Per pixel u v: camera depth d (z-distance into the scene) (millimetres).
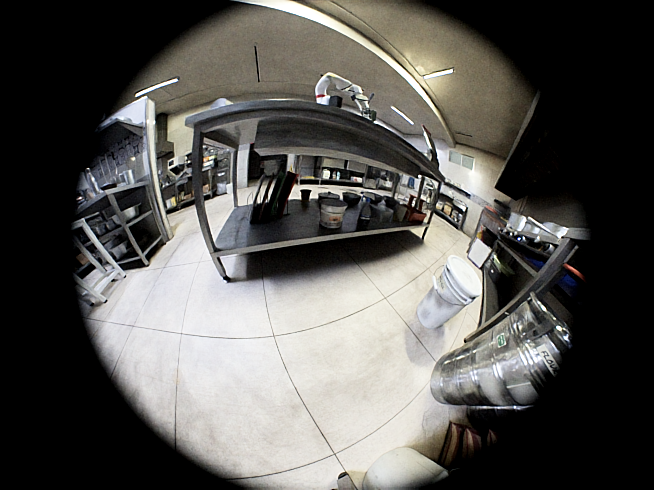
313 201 1198
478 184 1632
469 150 1391
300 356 347
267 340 373
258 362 268
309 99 1912
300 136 513
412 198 1791
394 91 1027
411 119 2083
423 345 360
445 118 1026
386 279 774
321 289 668
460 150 1734
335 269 809
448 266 387
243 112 186
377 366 315
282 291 614
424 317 469
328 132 552
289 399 158
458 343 277
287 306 547
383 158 788
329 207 690
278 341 384
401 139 485
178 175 1213
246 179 2815
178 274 400
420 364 269
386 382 234
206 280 500
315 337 437
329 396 195
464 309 477
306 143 554
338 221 757
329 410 135
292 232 684
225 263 668
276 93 1378
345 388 230
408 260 972
